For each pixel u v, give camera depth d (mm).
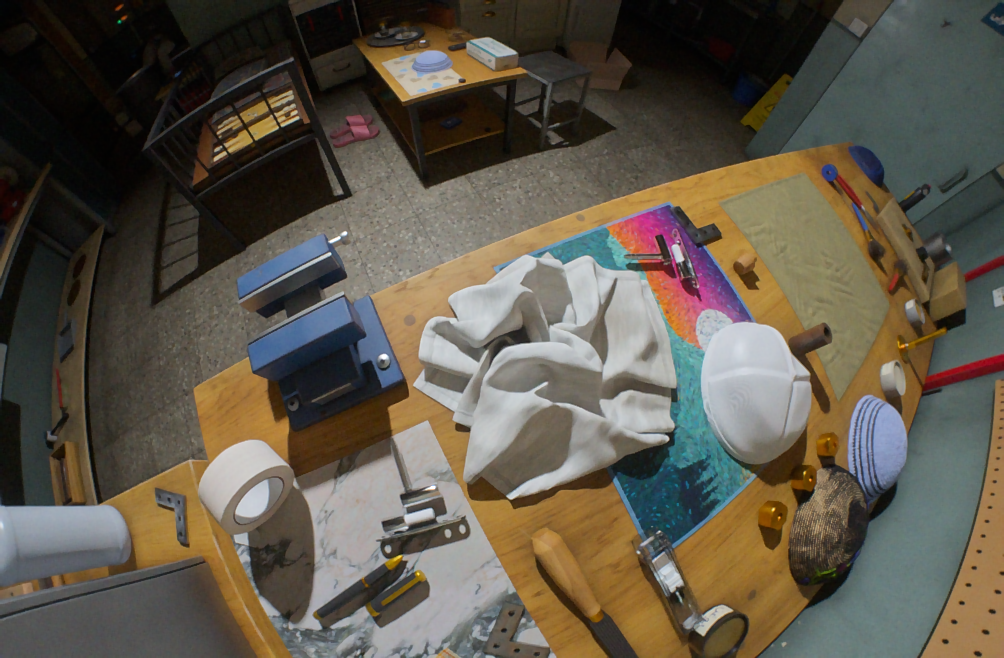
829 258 360
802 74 867
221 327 1250
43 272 1033
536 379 281
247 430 292
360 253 1344
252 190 1513
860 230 393
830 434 256
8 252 528
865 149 459
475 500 274
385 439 291
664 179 1491
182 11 819
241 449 223
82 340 1077
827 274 349
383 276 1306
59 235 1161
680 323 323
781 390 239
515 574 251
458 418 290
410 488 267
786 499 254
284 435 291
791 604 205
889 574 130
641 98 1766
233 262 1358
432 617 237
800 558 214
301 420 285
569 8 1582
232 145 1018
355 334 265
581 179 1472
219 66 1229
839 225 389
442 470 282
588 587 229
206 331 1245
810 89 883
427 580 249
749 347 267
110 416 1103
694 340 317
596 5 1558
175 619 153
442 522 256
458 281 341
